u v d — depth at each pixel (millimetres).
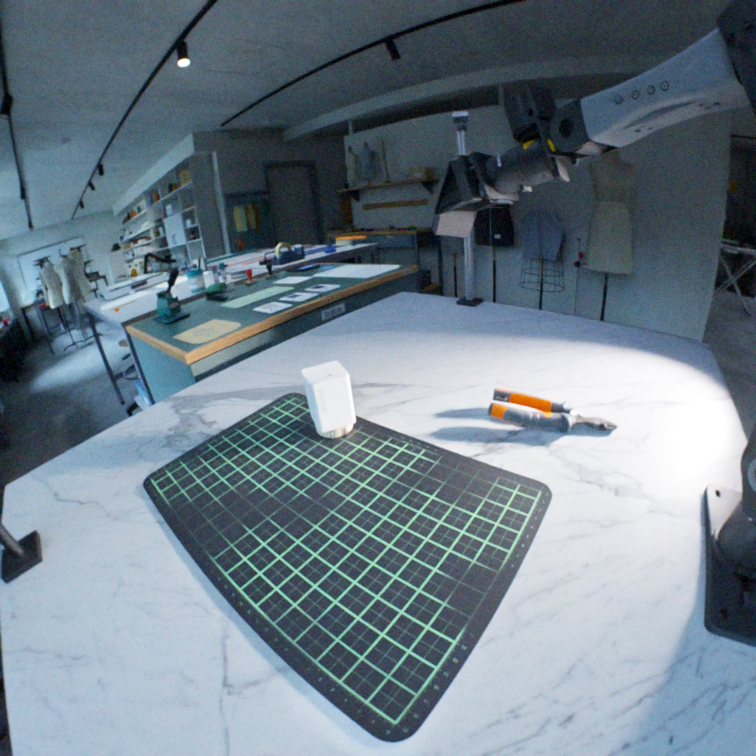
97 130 2289
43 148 2107
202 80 2080
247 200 4286
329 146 5125
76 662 180
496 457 407
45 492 379
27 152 2014
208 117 3007
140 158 3715
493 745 143
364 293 1214
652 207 2270
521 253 3272
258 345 915
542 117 348
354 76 2631
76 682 165
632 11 1177
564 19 1451
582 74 2040
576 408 474
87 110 1835
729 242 3922
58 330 6421
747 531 181
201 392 640
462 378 593
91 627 214
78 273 4297
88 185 3742
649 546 252
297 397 583
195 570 287
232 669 201
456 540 305
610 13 1261
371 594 262
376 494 372
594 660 178
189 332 898
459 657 203
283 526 338
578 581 242
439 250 3783
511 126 393
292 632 232
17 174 2356
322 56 2115
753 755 80
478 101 3540
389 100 3233
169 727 152
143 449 477
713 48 124
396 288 1356
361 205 4212
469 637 217
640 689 148
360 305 1211
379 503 360
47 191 3401
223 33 1483
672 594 203
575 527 295
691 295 2337
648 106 200
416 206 3763
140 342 1058
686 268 2282
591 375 555
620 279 2736
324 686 191
